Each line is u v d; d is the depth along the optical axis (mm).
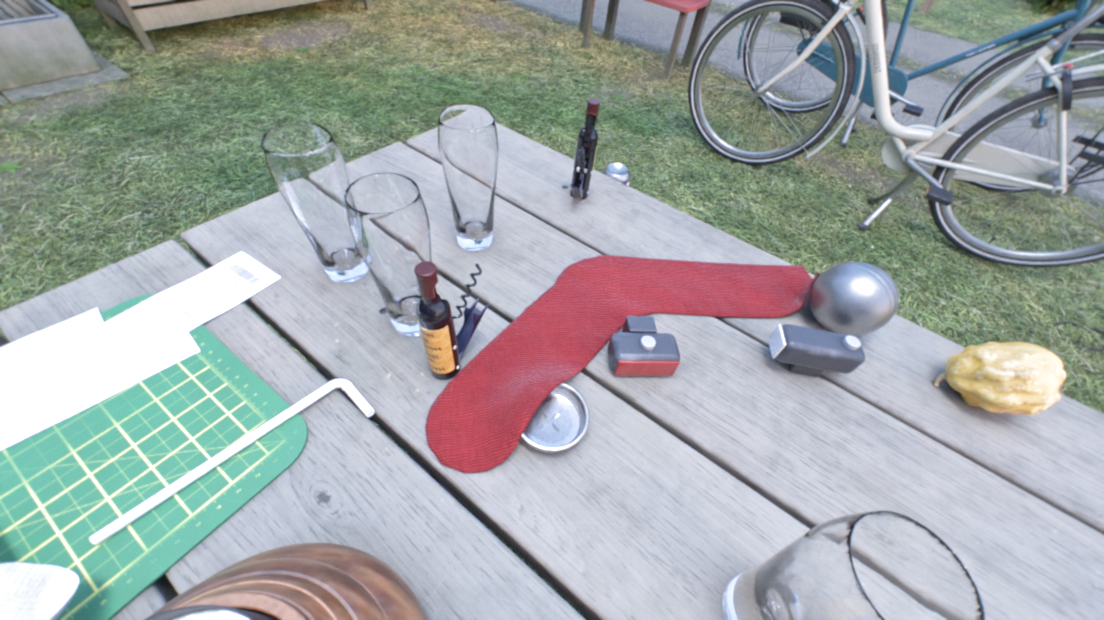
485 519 306
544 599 261
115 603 238
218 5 2462
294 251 433
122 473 282
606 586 268
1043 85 1877
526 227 495
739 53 2541
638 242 497
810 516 310
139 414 308
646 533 291
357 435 316
